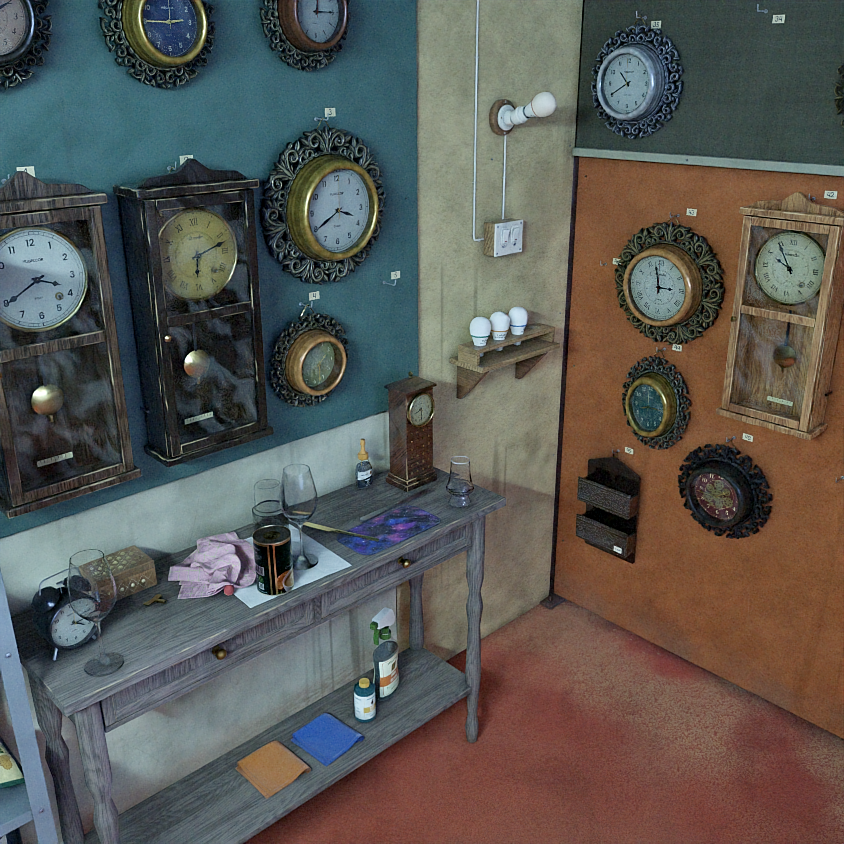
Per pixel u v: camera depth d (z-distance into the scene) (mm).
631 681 2770
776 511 2468
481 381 2614
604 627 3039
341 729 2267
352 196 2003
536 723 2593
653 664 2849
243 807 2045
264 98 1853
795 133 2151
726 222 2356
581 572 3078
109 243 1705
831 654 2458
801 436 2244
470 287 2471
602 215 2635
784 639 2555
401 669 2515
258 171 1890
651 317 2533
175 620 1746
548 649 2925
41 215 1490
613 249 2638
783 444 2400
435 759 2459
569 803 2309
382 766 2435
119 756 2062
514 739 2531
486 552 2862
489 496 2250
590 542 2999
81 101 1598
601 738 2533
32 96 1539
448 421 2559
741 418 2354
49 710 1790
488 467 2749
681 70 2290
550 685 2753
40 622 1597
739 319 2283
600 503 2842
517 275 2599
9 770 1617
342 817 2269
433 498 2241
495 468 2775
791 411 2345
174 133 1737
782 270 2202
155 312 1692
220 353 1925
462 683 2456
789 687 2584
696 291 2409
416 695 2409
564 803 2309
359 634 2536
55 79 1558
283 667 2358
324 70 1937
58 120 1580
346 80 1984
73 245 1578
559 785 2367
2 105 1510
